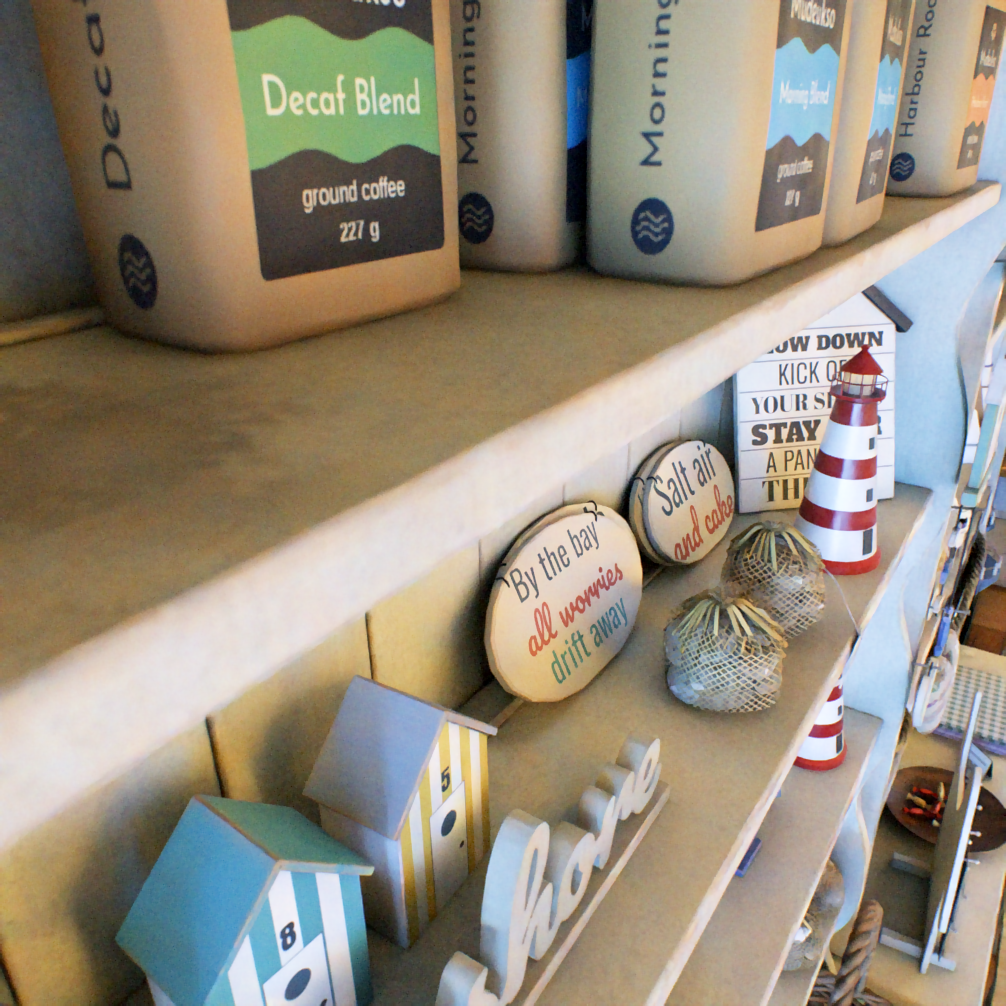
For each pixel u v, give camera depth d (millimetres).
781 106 288
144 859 369
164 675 109
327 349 231
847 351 815
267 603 122
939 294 806
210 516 134
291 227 224
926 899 1450
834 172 372
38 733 96
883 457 840
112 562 121
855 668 998
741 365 272
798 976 1019
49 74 219
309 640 131
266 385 200
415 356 223
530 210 324
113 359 224
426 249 269
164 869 318
